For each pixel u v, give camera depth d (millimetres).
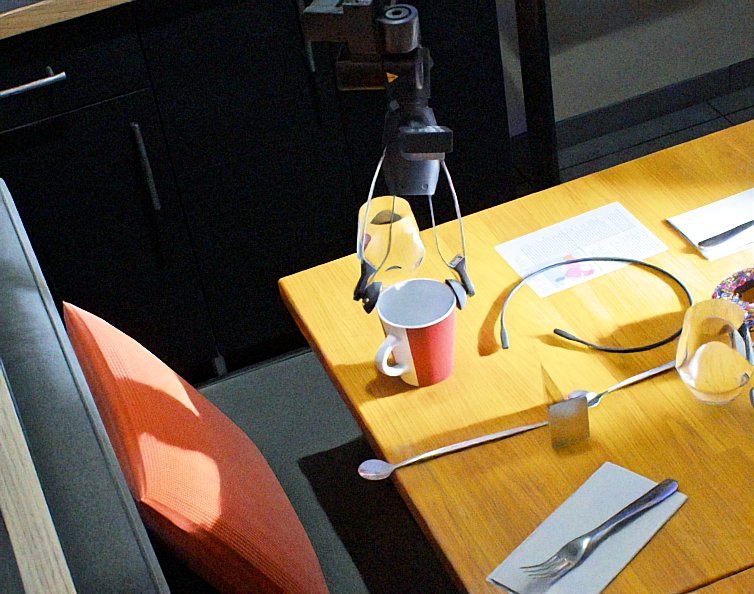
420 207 3046
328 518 2168
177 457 1841
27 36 2593
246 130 2826
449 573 1703
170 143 2787
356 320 2018
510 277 2044
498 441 1811
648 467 1748
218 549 1846
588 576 1632
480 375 1904
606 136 3649
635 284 1999
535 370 1898
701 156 2197
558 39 3481
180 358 3035
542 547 1673
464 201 3075
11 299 1851
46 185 2746
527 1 2442
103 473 1606
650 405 1824
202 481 1850
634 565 1641
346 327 2010
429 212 3060
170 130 2774
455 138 2992
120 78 2689
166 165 2807
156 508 1769
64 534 1548
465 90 2943
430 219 3070
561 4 3436
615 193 2157
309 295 2072
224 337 3045
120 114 2724
